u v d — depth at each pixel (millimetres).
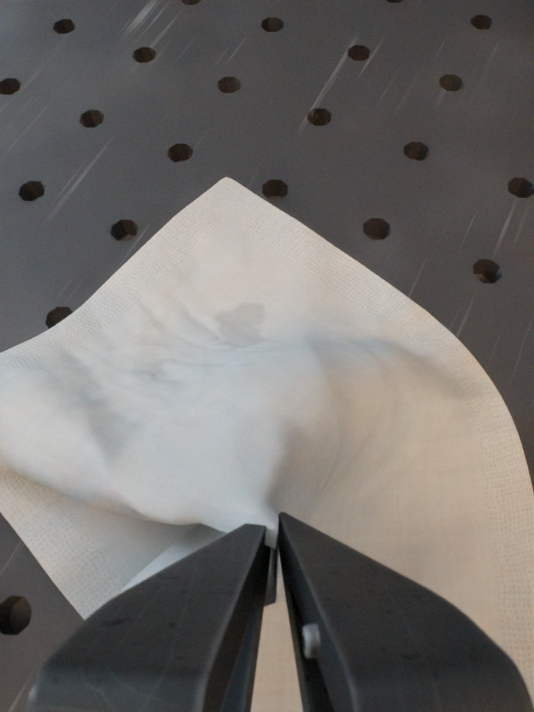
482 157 283
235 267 258
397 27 322
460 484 215
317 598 86
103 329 240
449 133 290
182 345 229
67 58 315
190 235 264
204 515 133
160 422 163
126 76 309
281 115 296
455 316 247
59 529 212
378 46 316
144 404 177
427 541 208
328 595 87
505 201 272
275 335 234
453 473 215
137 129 294
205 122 295
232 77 309
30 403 187
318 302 249
